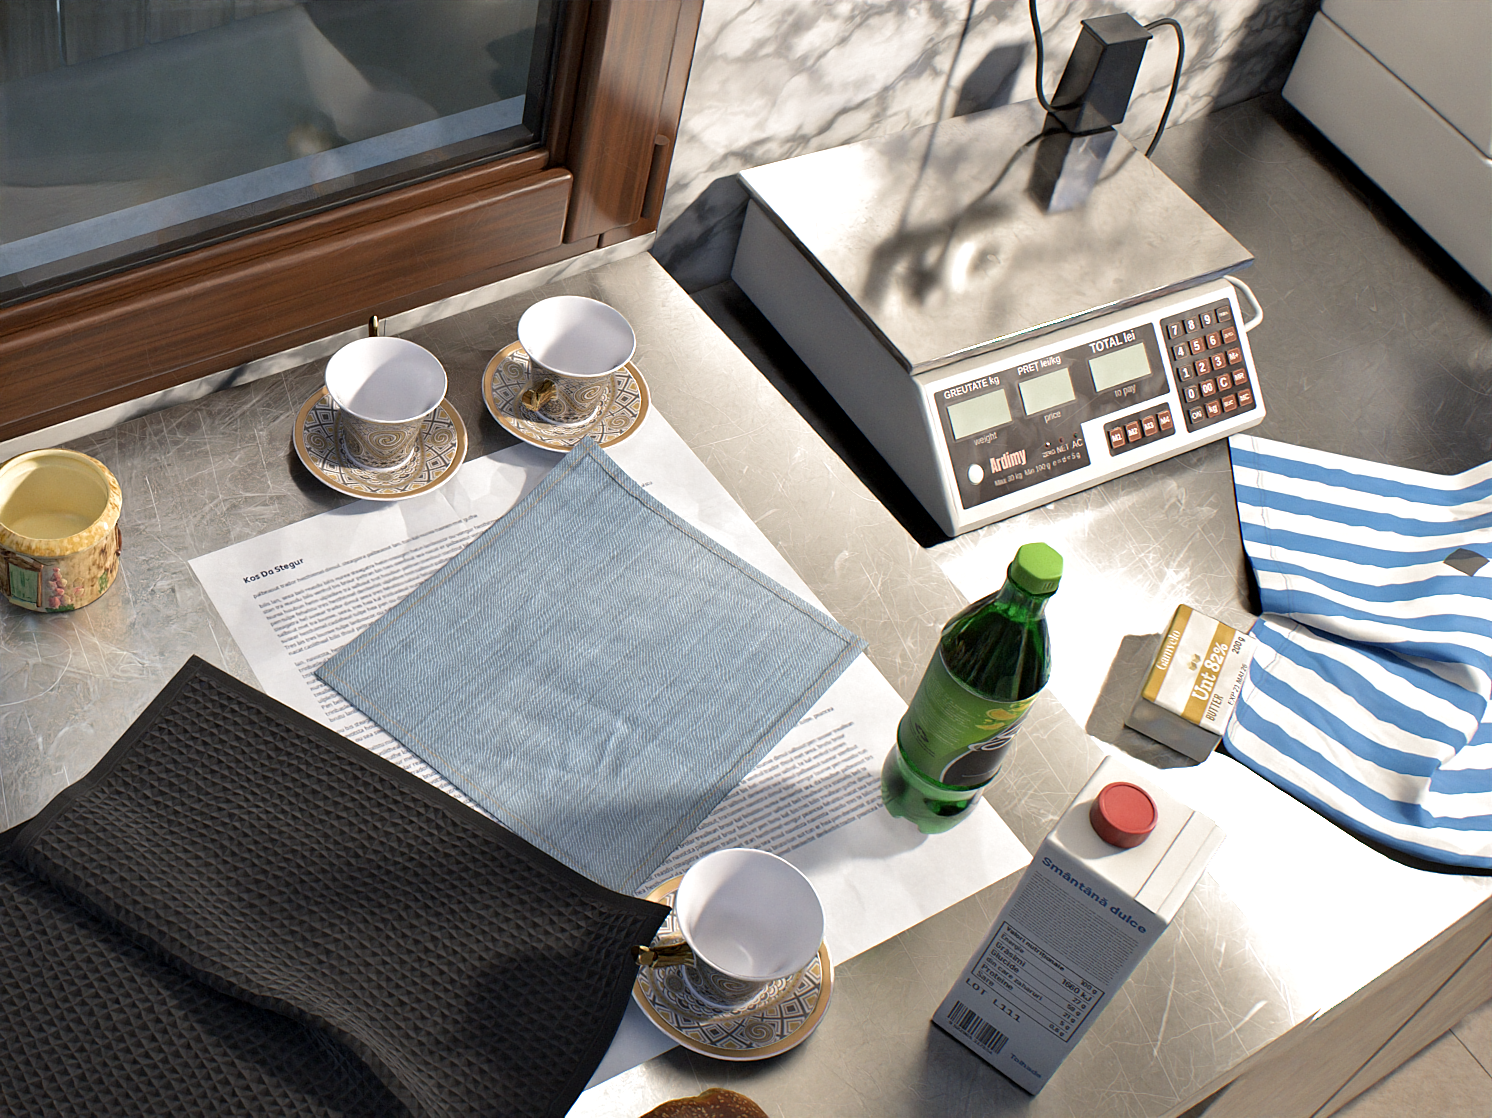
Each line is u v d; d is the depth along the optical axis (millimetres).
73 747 1149
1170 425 1361
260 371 1383
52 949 1045
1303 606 1263
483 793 1120
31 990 1027
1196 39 1634
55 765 1140
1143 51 1442
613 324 1315
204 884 1071
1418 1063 1869
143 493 1296
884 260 1374
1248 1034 988
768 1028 993
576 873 1078
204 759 1139
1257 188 1630
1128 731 1215
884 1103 972
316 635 1208
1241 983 1011
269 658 1196
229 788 1124
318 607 1224
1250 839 1151
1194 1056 980
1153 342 1365
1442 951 1257
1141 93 1652
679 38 1334
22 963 1039
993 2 1467
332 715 1164
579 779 1125
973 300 1342
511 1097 981
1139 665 1254
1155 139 1561
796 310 1439
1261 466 1383
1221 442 1404
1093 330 1354
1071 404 1343
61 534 1264
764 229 1453
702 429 1333
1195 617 1237
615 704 1164
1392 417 1421
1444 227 1542
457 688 1175
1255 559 1309
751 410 1346
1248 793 1176
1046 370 1340
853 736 1144
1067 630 1278
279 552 1257
